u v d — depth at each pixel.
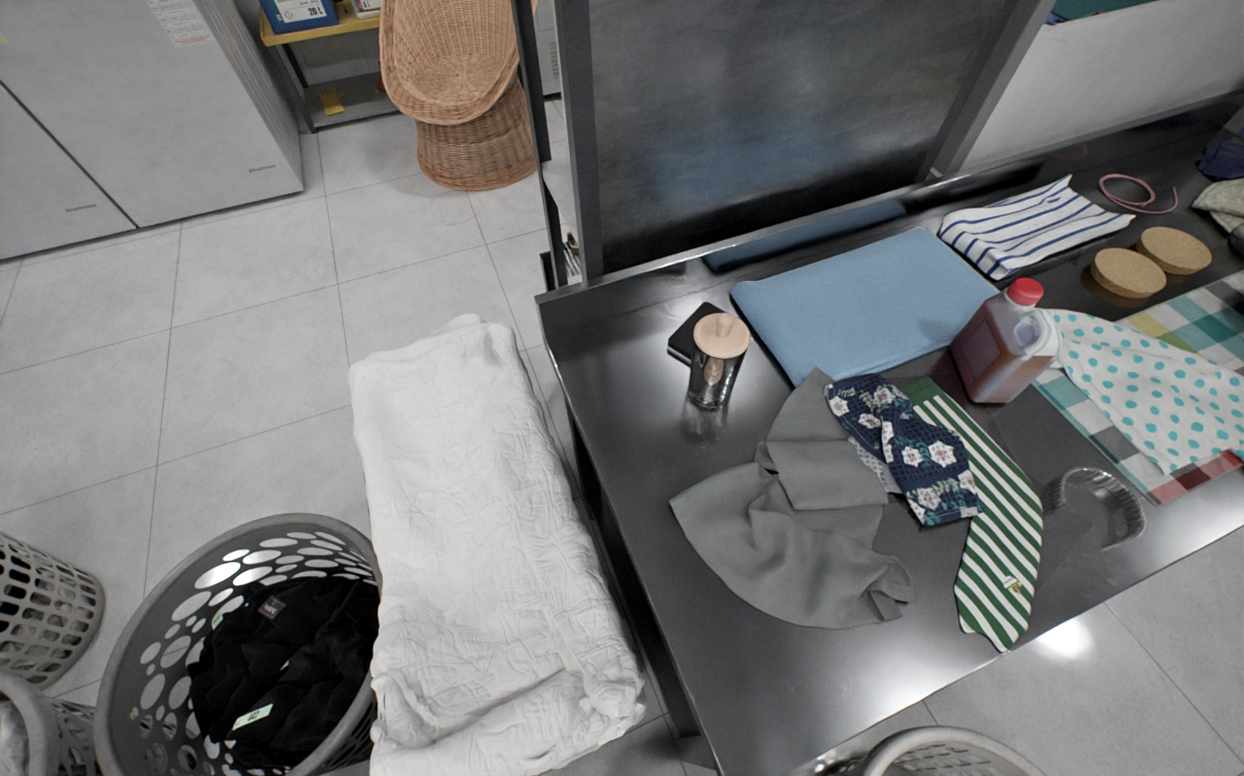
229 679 1.026
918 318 0.930
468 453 1.006
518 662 0.745
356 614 1.084
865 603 0.682
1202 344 0.914
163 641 1.025
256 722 0.947
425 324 2.062
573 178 0.808
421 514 0.940
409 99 2.280
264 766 0.977
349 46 2.936
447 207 2.458
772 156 0.896
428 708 0.677
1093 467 0.763
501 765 0.613
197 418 1.831
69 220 2.231
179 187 2.292
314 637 1.148
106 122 2.029
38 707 0.903
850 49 0.792
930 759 1.104
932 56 0.862
